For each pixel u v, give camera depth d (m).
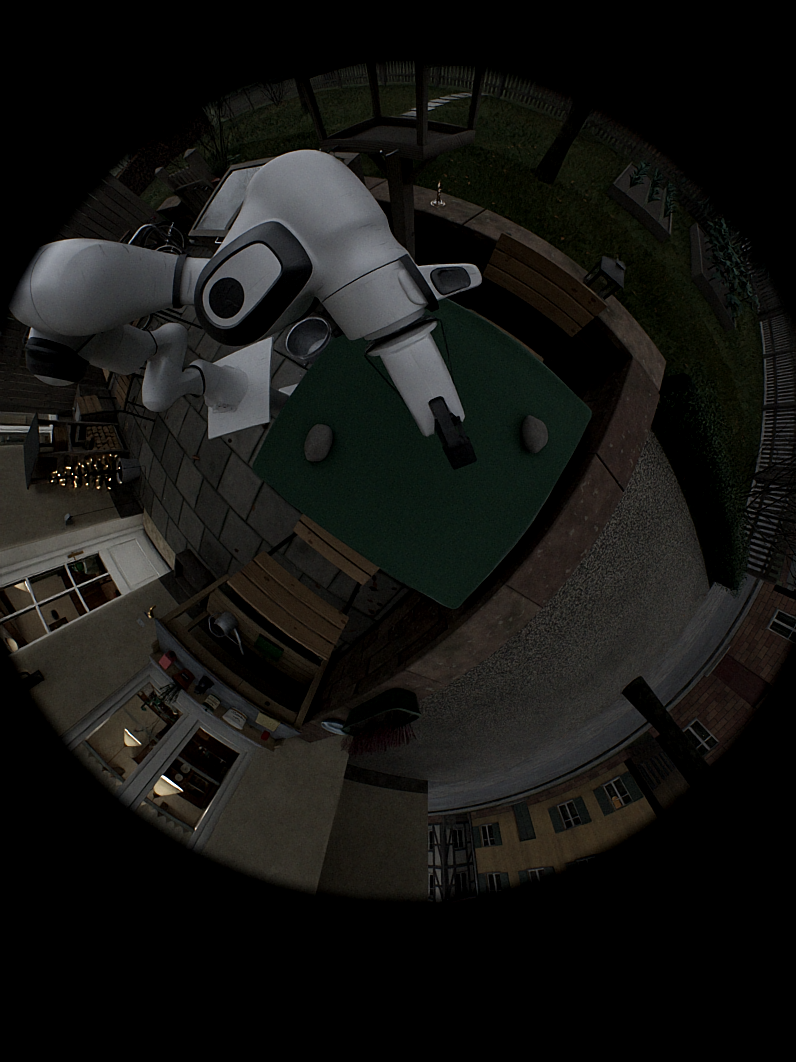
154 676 0.642
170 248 0.864
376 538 0.658
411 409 0.206
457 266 0.119
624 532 1.320
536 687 1.562
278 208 0.063
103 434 1.255
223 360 0.663
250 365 0.660
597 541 1.348
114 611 0.693
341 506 0.655
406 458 0.629
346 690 0.997
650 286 0.941
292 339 1.123
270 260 0.085
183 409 1.436
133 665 0.548
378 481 0.640
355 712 0.757
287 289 0.108
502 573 0.763
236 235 0.070
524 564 0.664
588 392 0.878
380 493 0.644
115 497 1.339
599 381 0.814
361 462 0.637
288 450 0.646
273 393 0.868
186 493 1.523
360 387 0.614
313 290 0.127
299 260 0.094
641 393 0.552
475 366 0.586
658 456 1.213
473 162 0.868
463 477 0.625
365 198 0.074
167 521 1.592
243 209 0.058
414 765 1.989
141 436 1.518
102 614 0.582
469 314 0.552
